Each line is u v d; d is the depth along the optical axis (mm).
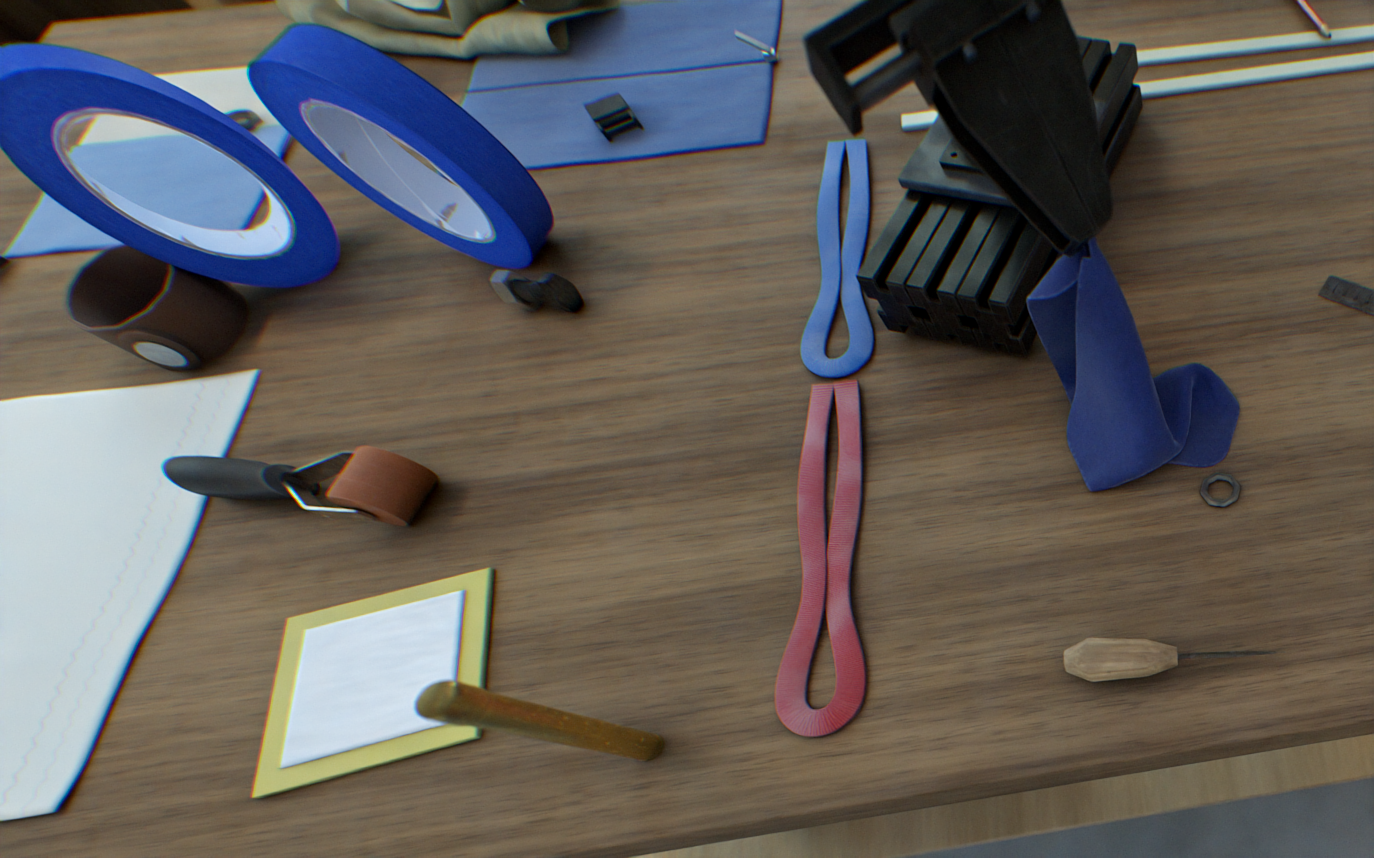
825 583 353
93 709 334
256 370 413
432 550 368
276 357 418
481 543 369
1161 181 470
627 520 374
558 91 510
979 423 396
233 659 345
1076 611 351
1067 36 238
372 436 396
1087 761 323
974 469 384
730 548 367
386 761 323
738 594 356
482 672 339
